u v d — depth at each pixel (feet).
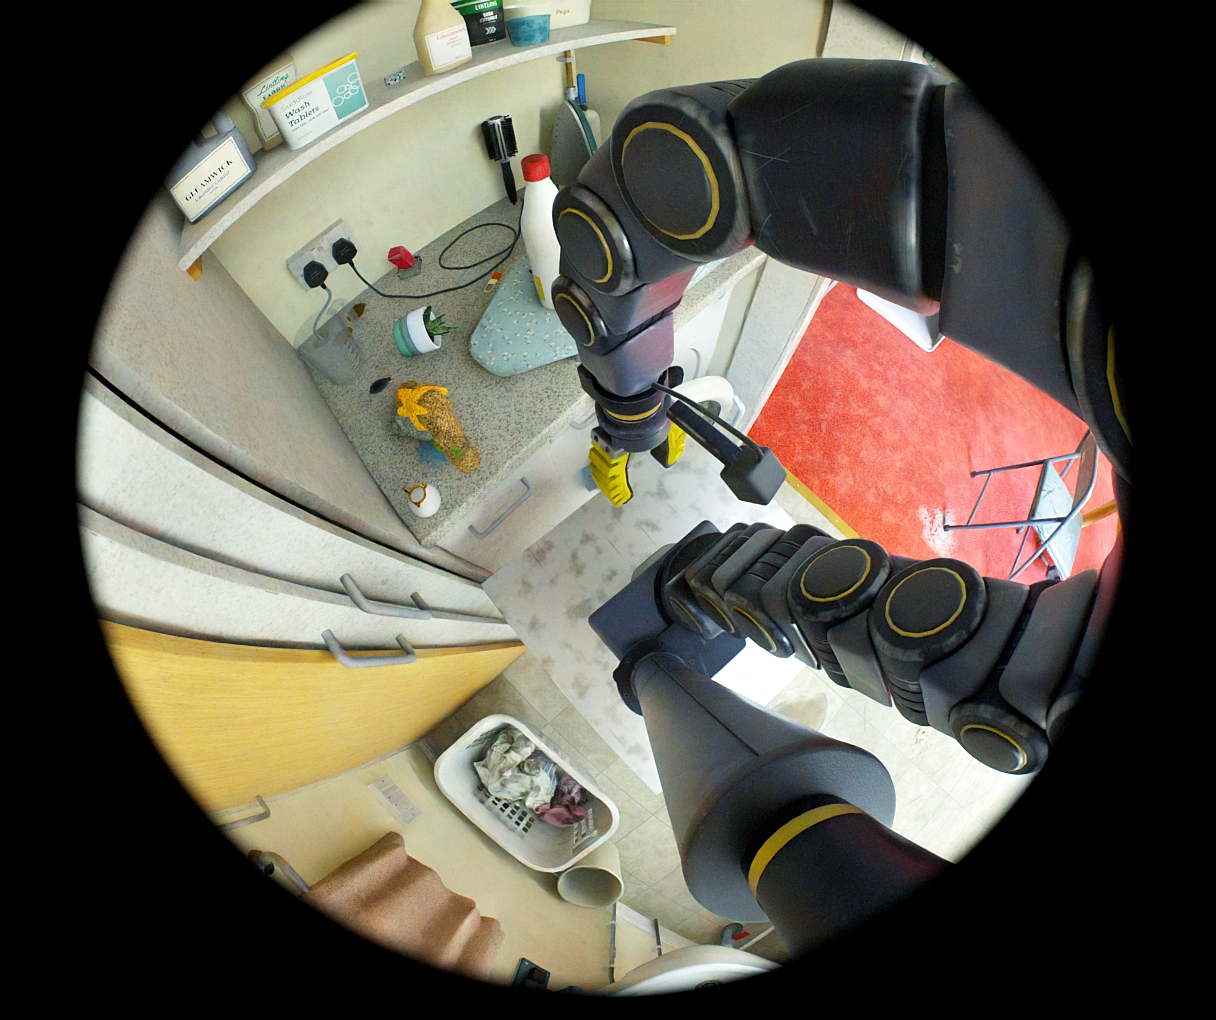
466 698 3.870
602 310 0.545
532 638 1.963
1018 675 0.241
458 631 2.340
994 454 4.995
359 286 2.588
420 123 1.939
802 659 0.692
